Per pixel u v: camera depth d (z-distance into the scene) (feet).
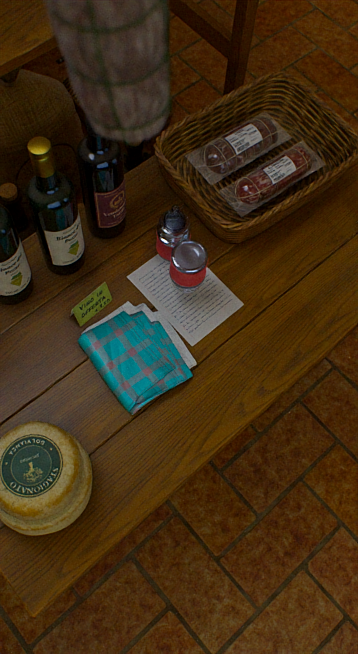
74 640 4.790
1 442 2.753
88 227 3.693
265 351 3.487
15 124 5.371
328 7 8.081
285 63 7.591
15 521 2.805
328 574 5.116
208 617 4.920
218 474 5.406
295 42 7.760
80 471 2.783
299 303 3.633
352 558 5.182
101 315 3.514
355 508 5.359
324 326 3.579
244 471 5.431
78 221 3.266
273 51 7.667
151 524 5.191
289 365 3.461
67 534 3.006
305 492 5.388
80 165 3.166
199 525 5.213
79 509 2.911
